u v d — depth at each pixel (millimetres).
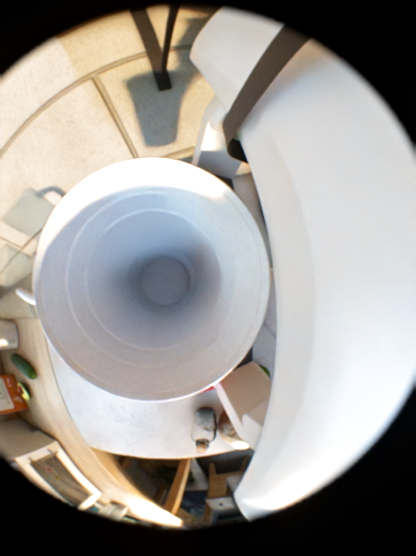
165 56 60
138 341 68
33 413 230
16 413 214
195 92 144
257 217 293
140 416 217
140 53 63
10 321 336
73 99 95
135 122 173
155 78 108
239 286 53
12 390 228
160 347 64
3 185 133
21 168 137
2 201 154
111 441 196
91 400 239
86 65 53
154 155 245
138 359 54
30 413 230
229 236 55
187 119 191
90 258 67
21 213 209
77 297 57
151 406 222
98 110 130
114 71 81
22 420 197
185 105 165
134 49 54
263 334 230
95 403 236
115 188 52
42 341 305
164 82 117
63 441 190
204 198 52
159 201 63
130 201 60
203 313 76
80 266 62
